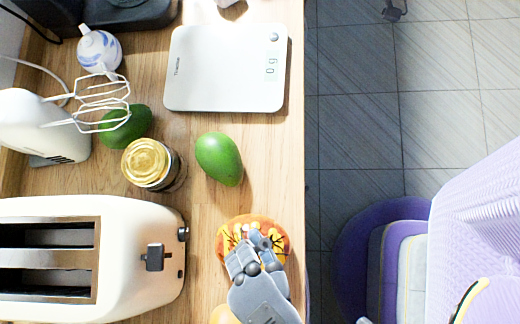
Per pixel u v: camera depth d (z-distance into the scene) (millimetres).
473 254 399
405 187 1408
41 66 731
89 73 704
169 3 654
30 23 692
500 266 361
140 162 538
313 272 1398
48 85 716
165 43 688
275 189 588
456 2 1538
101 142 665
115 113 597
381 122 1481
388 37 1557
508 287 281
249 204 590
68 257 421
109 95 685
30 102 510
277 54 622
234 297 404
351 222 1290
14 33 682
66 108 696
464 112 1430
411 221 956
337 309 1354
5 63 662
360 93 1526
